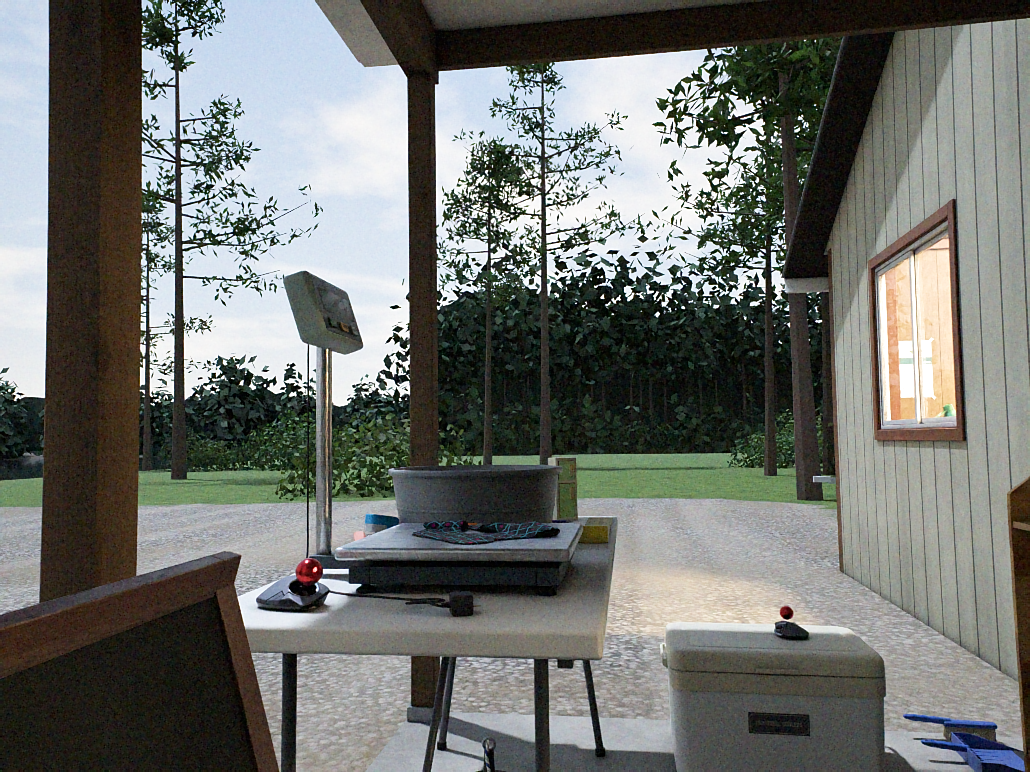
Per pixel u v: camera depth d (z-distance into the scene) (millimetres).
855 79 4928
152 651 737
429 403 2975
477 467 2337
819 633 2584
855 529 5615
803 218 5990
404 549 1403
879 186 4944
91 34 1144
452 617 1232
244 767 824
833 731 2323
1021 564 2345
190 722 761
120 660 694
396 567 1422
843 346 5808
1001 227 3380
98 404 1111
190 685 777
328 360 1651
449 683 2647
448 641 1159
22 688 589
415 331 2998
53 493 1113
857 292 5437
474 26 3087
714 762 2366
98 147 1133
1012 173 3283
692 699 2381
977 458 3649
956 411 3829
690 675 2379
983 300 3555
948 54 3902
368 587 1443
